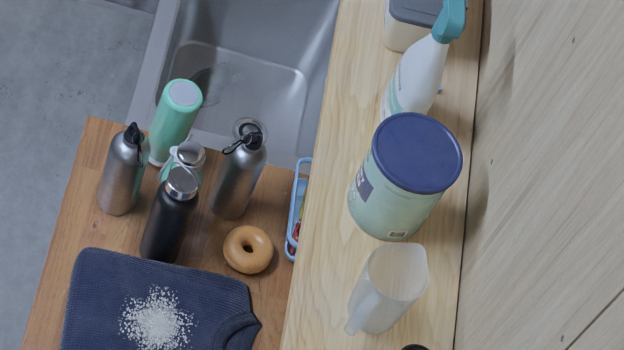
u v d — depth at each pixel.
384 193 1.907
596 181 1.543
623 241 1.412
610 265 1.430
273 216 2.638
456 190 2.078
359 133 2.087
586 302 1.470
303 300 1.905
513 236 1.801
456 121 2.151
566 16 1.827
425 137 1.925
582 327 1.461
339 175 2.036
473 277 1.935
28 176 3.589
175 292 2.446
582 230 1.545
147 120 2.717
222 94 3.149
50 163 3.629
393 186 1.886
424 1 2.130
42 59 3.802
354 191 1.977
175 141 2.528
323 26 3.115
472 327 1.872
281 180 2.687
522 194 1.812
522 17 2.050
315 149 2.066
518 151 1.884
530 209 1.759
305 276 1.927
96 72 3.827
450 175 1.900
